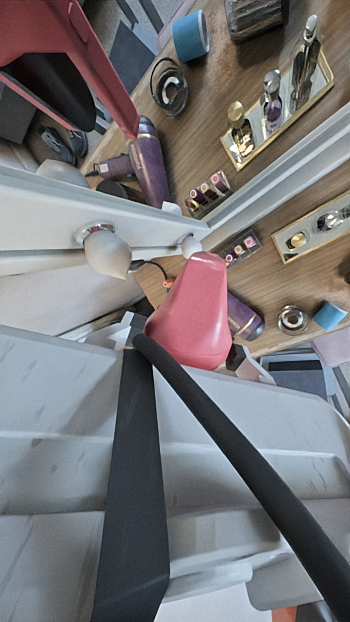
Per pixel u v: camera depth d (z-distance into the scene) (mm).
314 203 407
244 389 101
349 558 52
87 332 1244
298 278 467
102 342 94
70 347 76
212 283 124
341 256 423
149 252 305
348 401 750
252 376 140
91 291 681
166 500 53
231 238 485
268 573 67
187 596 54
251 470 51
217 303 123
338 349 783
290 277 472
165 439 64
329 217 329
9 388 56
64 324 949
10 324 548
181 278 123
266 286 498
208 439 71
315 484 78
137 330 119
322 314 441
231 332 527
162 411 71
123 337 115
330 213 328
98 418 60
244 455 53
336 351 788
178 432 68
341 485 83
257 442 79
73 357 73
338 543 54
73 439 55
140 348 87
